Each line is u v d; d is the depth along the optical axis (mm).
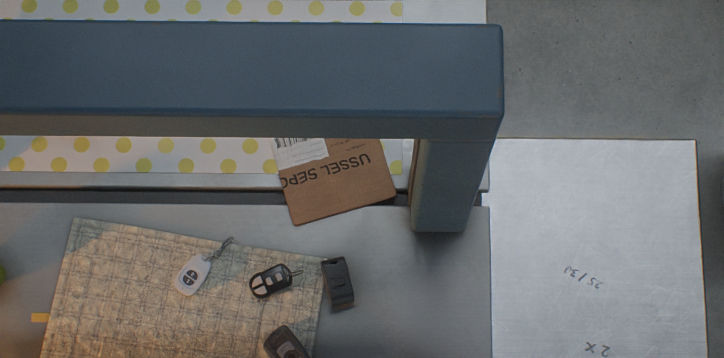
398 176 1820
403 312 1772
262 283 1764
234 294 1773
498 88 1291
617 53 2716
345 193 1809
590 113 2683
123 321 1762
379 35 1304
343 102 1286
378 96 1288
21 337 1761
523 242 2532
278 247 1794
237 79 1291
